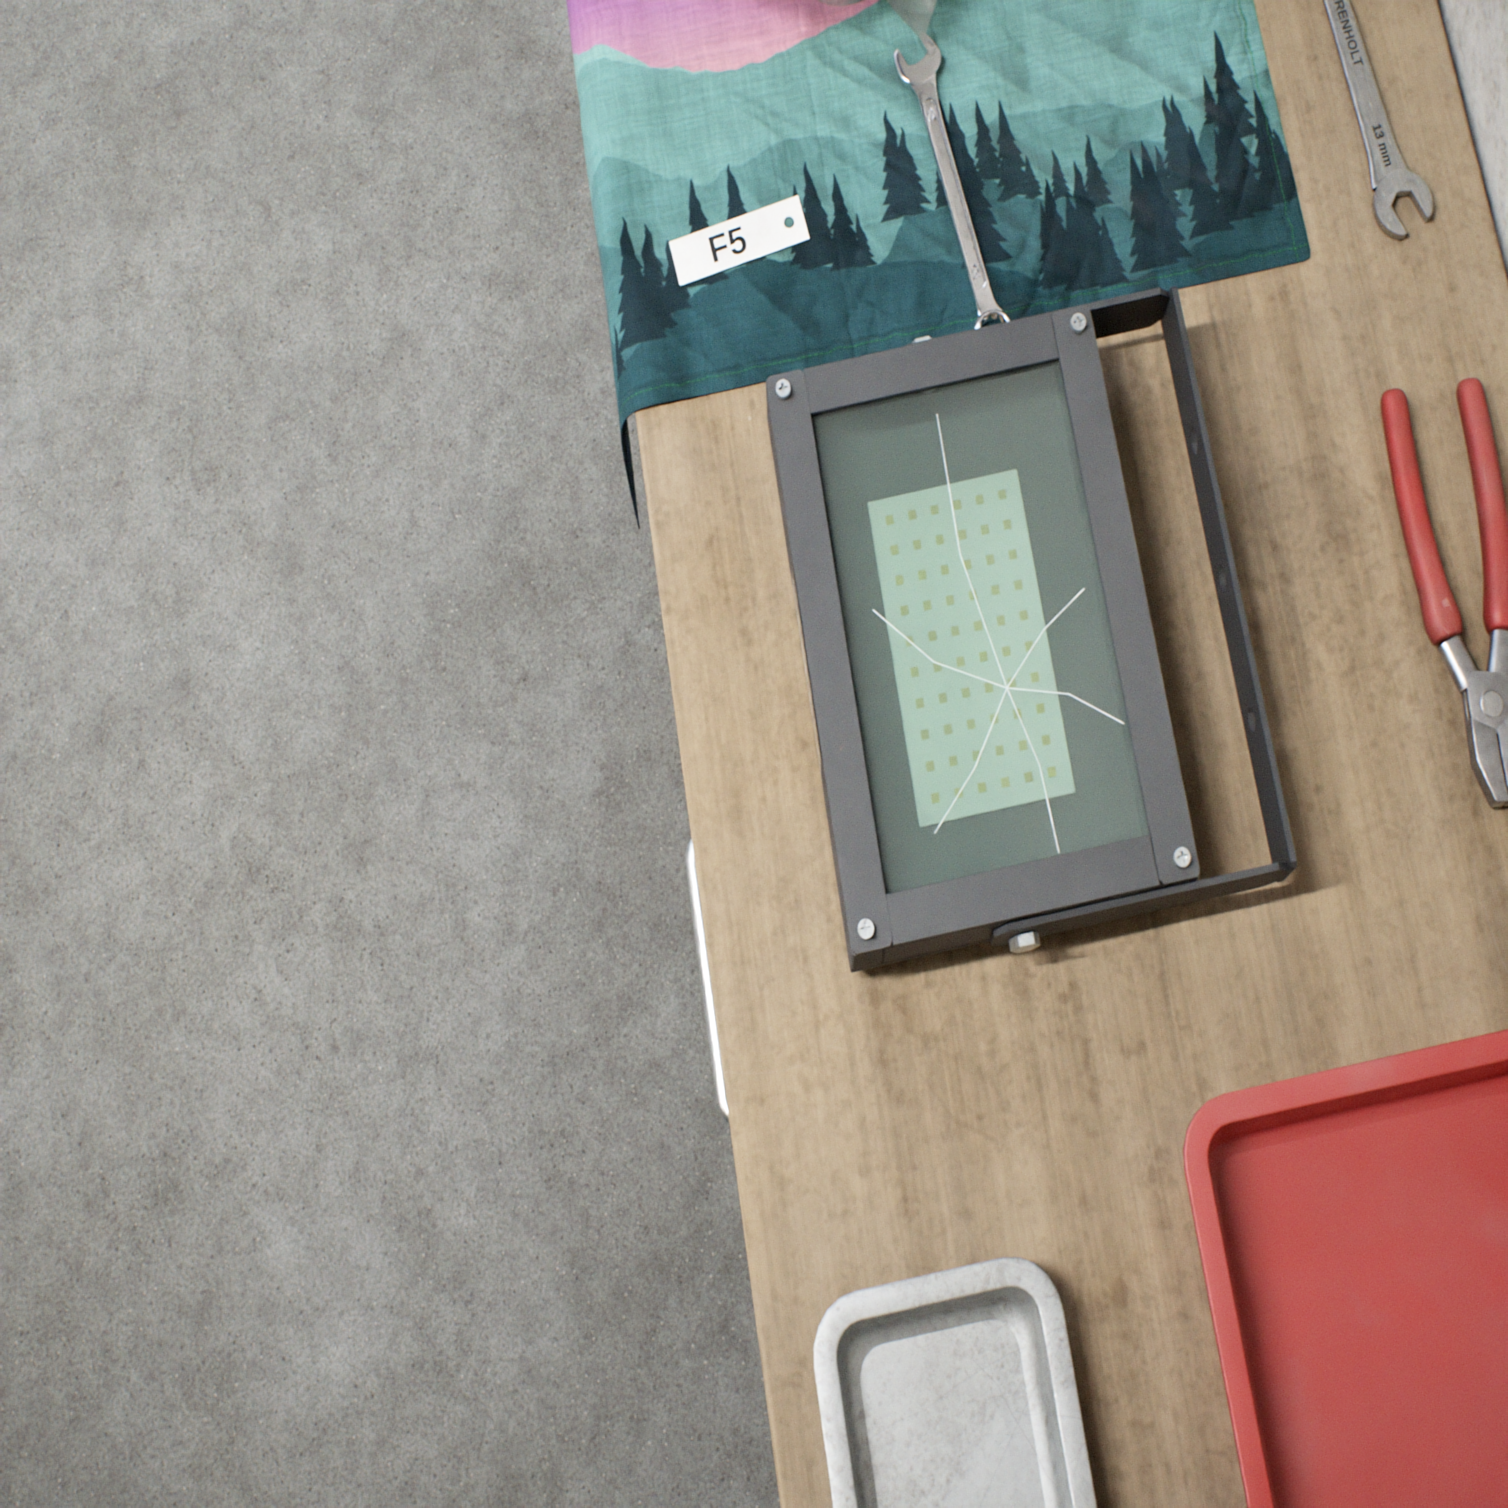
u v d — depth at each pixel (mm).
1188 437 914
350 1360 1714
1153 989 878
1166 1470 831
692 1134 1746
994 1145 866
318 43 2025
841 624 870
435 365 1934
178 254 1976
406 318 1947
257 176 1992
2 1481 1704
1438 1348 833
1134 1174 860
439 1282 1726
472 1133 1755
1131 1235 854
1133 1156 862
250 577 1890
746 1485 1674
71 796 1847
